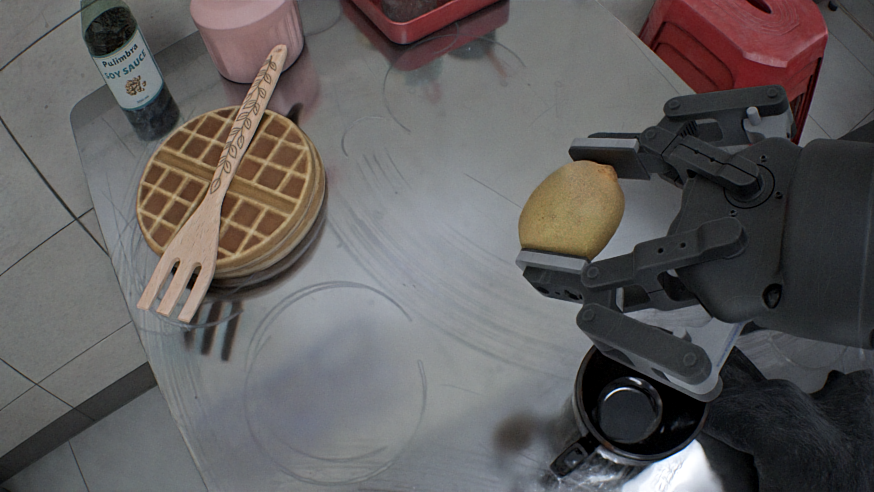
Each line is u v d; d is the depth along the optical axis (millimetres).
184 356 539
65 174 769
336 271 573
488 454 496
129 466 1218
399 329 547
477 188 607
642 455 423
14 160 689
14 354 939
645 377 507
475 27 706
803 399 474
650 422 495
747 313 218
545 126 639
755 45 957
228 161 573
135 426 1260
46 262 856
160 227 559
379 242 585
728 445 488
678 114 281
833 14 1796
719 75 1033
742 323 227
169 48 717
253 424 511
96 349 1087
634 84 662
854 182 184
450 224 591
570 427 504
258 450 501
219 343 544
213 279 573
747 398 474
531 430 504
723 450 487
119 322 1075
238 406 518
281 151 590
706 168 251
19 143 678
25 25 565
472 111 650
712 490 472
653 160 289
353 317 553
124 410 1276
